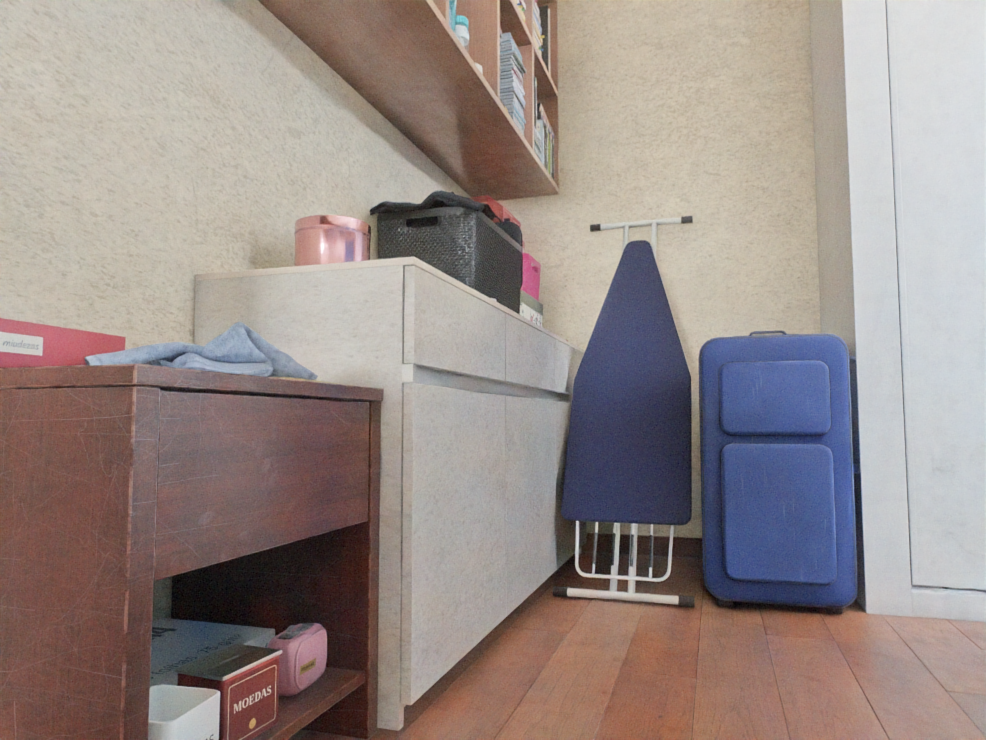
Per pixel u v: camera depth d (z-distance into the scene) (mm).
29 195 946
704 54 2529
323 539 1079
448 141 2159
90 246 1037
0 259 905
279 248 1490
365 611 1048
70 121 1009
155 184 1161
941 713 1127
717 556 1770
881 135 1781
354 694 1044
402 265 1117
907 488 1728
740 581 1749
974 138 1734
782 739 1035
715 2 2530
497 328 1531
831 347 1722
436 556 1171
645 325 2233
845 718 1109
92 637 628
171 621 1095
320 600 1073
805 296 2367
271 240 1464
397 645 1074
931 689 1228
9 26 924
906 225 1767
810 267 2369
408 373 1101
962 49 1756
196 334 1234
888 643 1484
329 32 1555
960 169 1739
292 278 1180
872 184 1780
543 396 2104
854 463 1823
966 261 1721
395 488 1094
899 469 1716
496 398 1512
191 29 1251
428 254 1831
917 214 1761
